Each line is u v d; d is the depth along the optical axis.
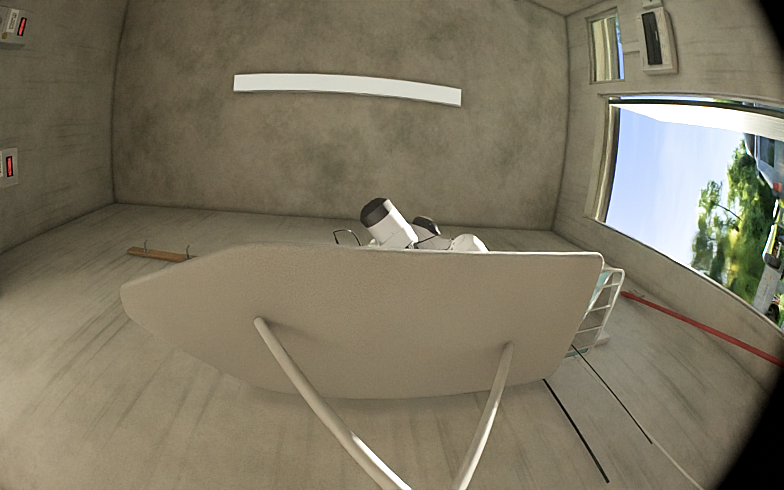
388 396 0.577
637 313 0.843
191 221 1.764
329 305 0.508
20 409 0.229
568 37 1.674
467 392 0.585
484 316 0.521
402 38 1.753
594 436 0.374
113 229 1.456
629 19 0.960
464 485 0.238
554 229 2.085
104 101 1.696
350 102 1.874
